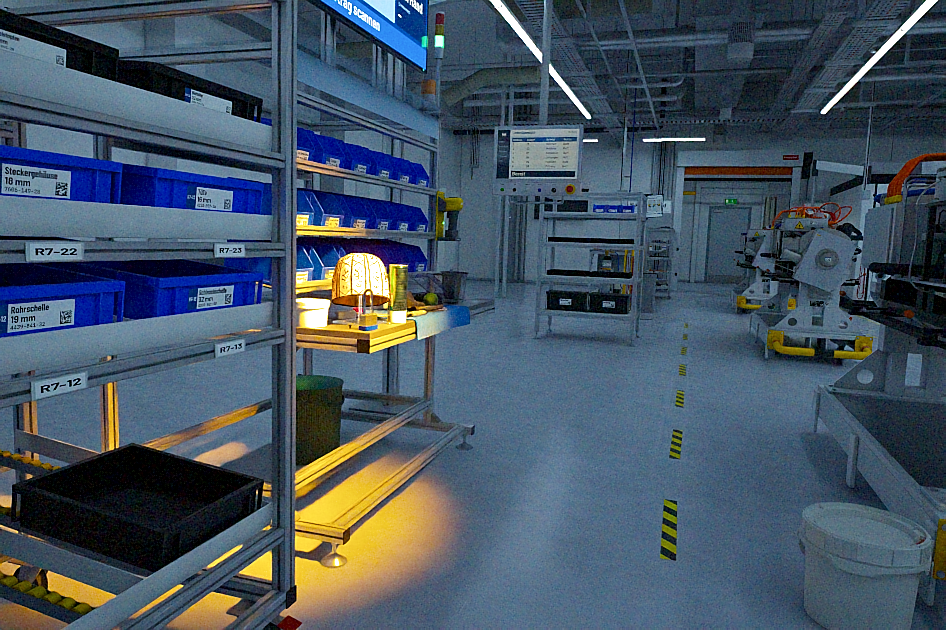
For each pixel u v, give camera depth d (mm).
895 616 1711
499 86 15414
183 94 1214
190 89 1227
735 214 18288
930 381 3344
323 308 2019
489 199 16214
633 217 6514
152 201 1156
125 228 1097
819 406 3622
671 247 12532
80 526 1292
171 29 7906
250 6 1453
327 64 2161
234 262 2130
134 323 1123
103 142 2162
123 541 1262
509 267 15914
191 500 1539
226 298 1362
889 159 13608
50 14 1622
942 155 2669
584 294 6848
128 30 7805
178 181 1211
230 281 1348
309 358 3433
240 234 1377
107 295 1080
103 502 1475
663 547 2236
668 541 2283
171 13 1518
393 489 2461
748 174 14323
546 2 3911
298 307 1989
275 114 1448
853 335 5901
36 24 924
